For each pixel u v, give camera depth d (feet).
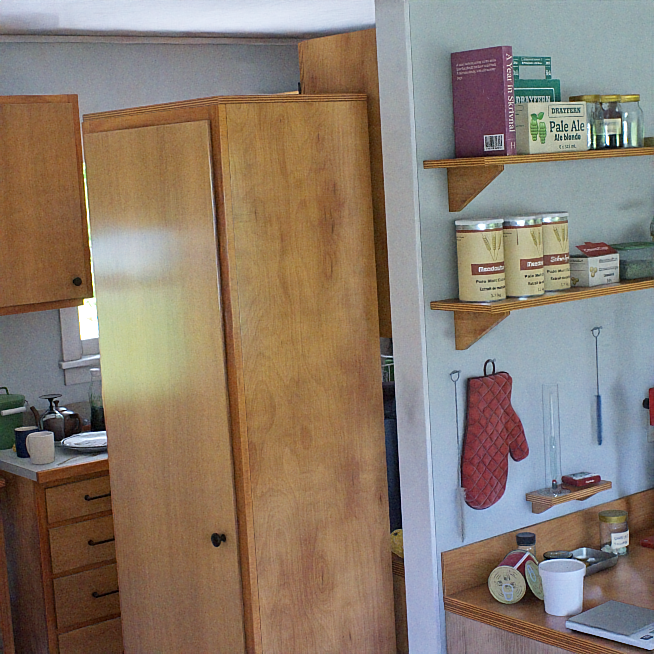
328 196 9.659
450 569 9.937
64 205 15.295
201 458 9.671
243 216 9.210
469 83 9.487
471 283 9.420
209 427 9.535
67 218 15.328
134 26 15.846
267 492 9.476
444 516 9.921
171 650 10.364
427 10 9.524
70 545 14.570
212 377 9.423
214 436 9.497
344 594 9.974
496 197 10.061
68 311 16.558
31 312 16.307
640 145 11.064
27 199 15.008
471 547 10.060
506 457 10.142
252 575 9.438
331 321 9.744
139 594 10.663
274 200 9.365
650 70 11.088
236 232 9.182
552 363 10.554
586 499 10.789
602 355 10.921
